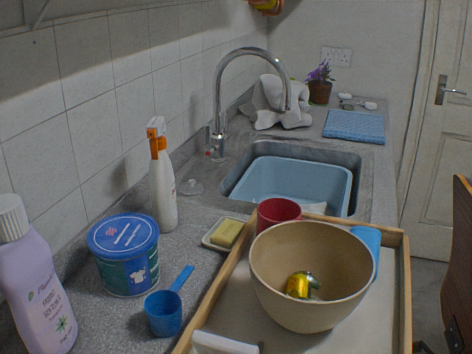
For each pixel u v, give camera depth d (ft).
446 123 5.496
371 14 5.225
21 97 1.758
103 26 2.256
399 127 5.821
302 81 6.084
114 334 1.886
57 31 1.899
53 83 1.954
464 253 3.184
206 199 3.092
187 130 3.698
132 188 2.878
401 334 1.672
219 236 2.541
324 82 5.334
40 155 1.955
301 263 2.033
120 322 1.963
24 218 1.434
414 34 5.114
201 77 3.803
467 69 5.034
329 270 1.978
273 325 1.837
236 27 4.522
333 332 1.778
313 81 5.383
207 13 3.673
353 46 5.540
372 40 5.392
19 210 1.402
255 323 1.852
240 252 2.281
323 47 5.687
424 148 5.807
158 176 2.483
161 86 3.085
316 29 5.628
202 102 3.930
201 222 2.819
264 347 1.689
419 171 6.003
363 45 5.477
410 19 5.040
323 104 5.352
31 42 1.744
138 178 2.980
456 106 5.322
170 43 3.096
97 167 2.462
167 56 3.089
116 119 2.578
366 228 2.207
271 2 4.889
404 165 5.998
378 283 2.070
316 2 5.440
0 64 1.592
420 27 5.035
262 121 4.460
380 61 5.487
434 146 5.727
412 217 6.402
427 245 6.522
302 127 4.554
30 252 1.482
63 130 2.098
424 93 5.384
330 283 1.960
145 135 2.978
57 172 2.104
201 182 3.345
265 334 1.787
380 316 1.848
